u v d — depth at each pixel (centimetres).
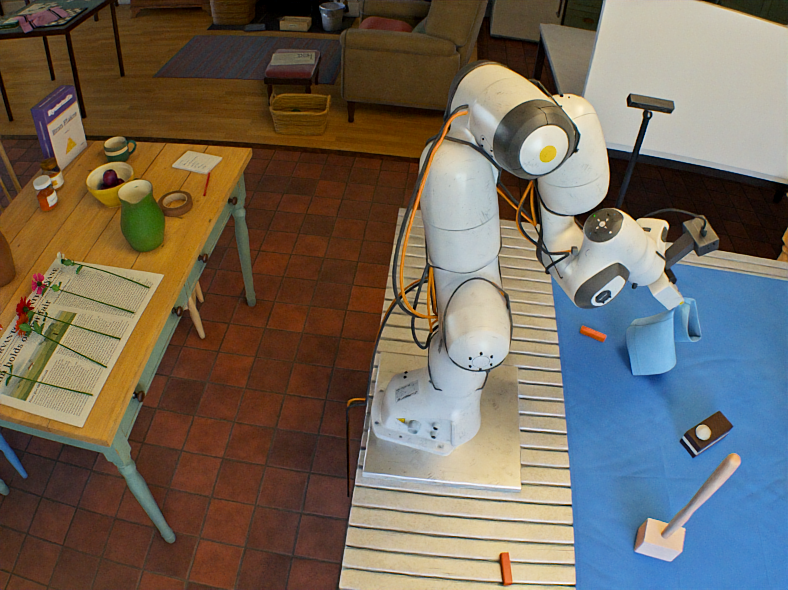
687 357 140.9
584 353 139.9
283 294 268.1
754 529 107.4
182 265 168.2
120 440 139.1
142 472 200.3
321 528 192.7
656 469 118.0
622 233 96.2
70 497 188.9
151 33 493.5
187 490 197.5
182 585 172.8
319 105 375.6
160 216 167.9
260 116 381.5
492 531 107.4
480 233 83.3
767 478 116.3
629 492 114.1
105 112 382.8
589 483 115.4
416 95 356.9
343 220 308.0
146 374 154.2
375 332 256.0
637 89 197.5
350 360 244.5
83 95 402.8
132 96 400.2
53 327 147.3
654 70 191.3
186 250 172.8
